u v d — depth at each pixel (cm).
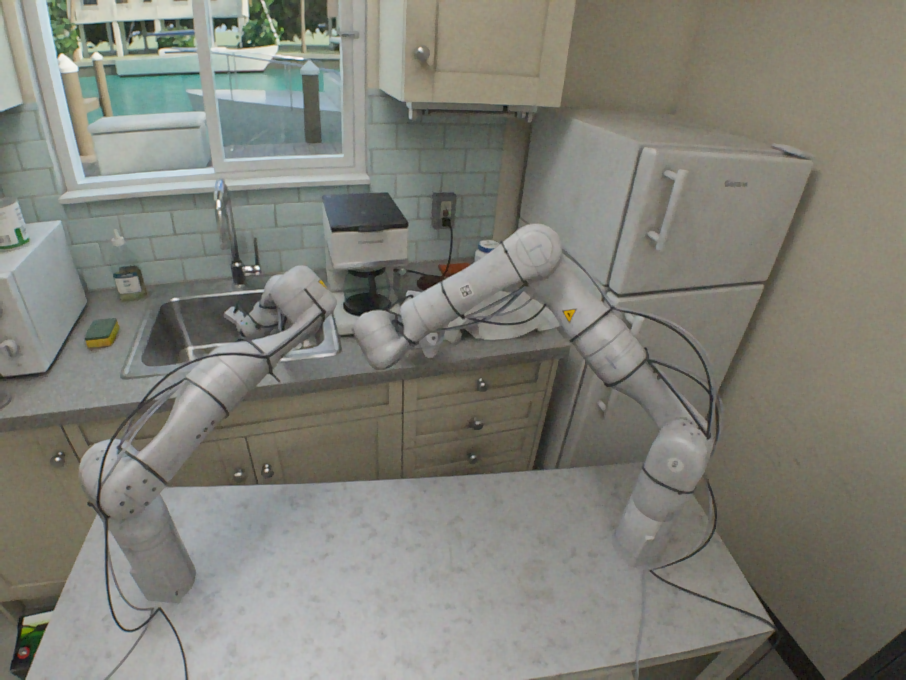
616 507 104.0
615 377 79.4
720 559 93.5
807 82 120.3
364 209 123.4
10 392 100.7
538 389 144.2
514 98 118.0
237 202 142.5
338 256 117.0
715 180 110.1
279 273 158.2
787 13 121.3
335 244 115.1
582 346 80.9
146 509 71.8
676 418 81.4
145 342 120.7
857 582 120.4
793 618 141.3
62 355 113.8
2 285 92.4
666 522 84.5
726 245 122.8
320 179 144.8
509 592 86.4
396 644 77.3
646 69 157.1
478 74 112.3
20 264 97.9
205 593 81.5
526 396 144.3
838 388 124.1
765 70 132.0
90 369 110.1
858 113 108.7
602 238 123.8
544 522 99.9
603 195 120.9
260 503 99.1
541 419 152.2
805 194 127.0
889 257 107.2
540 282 86.0
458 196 163.3
